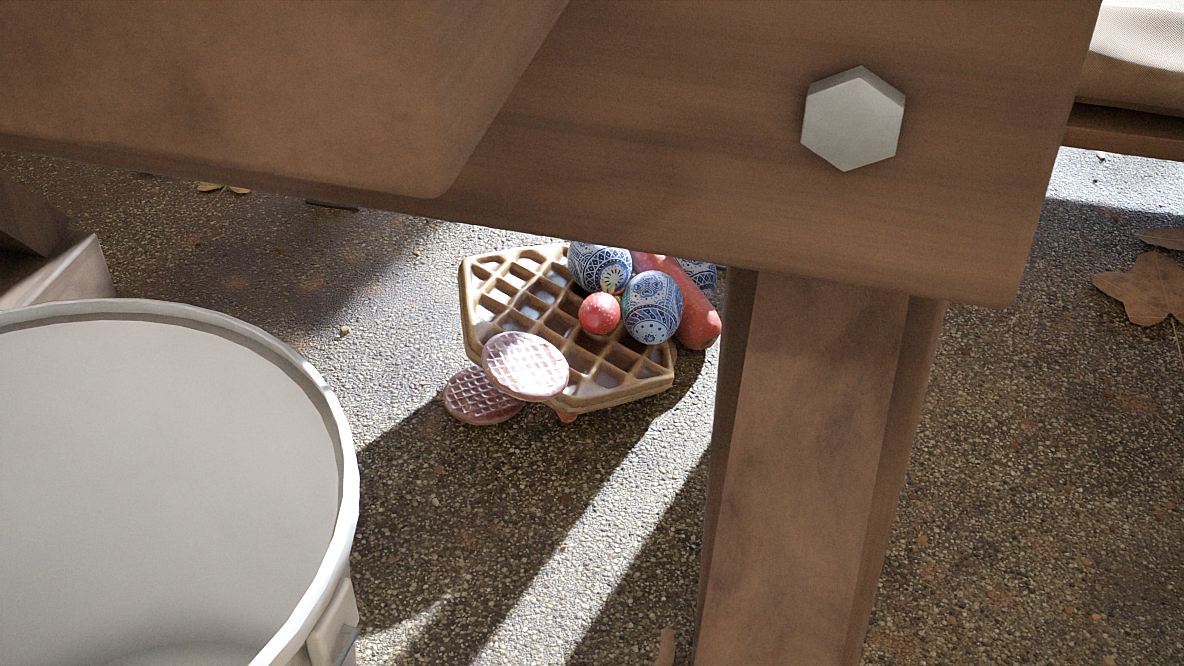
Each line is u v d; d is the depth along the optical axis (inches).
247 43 5.69
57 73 6.12
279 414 24.77
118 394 26.17
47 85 6.19
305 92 5.78
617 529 34.00
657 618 31.74
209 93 5.94
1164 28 38.74
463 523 34.19
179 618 30.41
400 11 5.35
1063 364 39.04
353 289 42.12
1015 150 10.40
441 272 42.81
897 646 31.05
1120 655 30.82
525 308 37.60
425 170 5.91
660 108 11.07
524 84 11.29
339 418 22.35
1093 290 41.87
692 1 10.31
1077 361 39.15
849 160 10.63
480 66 6.17
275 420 25.01
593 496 34.92
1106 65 37.53
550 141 11.63
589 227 12.18
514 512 34.48
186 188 46.85
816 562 16.43
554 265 39.63
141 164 13.27
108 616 29.75
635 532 33.91
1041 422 37.08
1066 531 33.86
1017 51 9.84
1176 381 38.42
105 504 27.88
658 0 10.39
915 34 9.97
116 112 6.19
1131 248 43.66
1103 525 34.02
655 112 11.11
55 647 29.33
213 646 30.88
